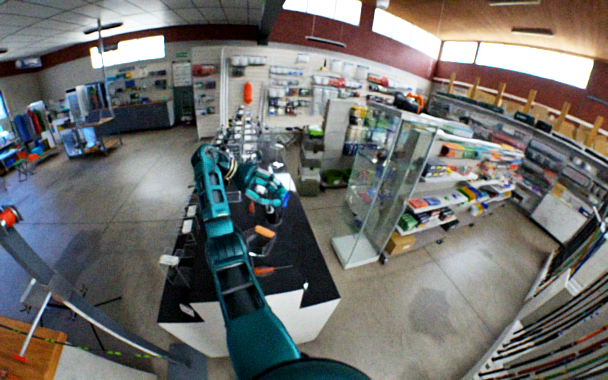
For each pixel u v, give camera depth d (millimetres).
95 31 2361
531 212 2817
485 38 4111
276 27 4720
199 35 4211
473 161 1844
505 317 1148
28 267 164
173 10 2712
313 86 4409
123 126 4342
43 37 1447
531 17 1867
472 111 4371
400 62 6309
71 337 626
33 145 2686
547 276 1290
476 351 948
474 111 4299
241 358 165
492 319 1165
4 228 109
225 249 355
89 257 1242
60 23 1379
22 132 1812
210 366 879
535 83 3103
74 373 243
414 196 1616
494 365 725
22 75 1867
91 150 2980
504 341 859
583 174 1641
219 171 459
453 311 1313
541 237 2257
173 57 4300
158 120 4692
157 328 986
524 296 1299
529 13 1802
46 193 1733
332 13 4861
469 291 1482
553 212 2208
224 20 3910
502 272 1652
